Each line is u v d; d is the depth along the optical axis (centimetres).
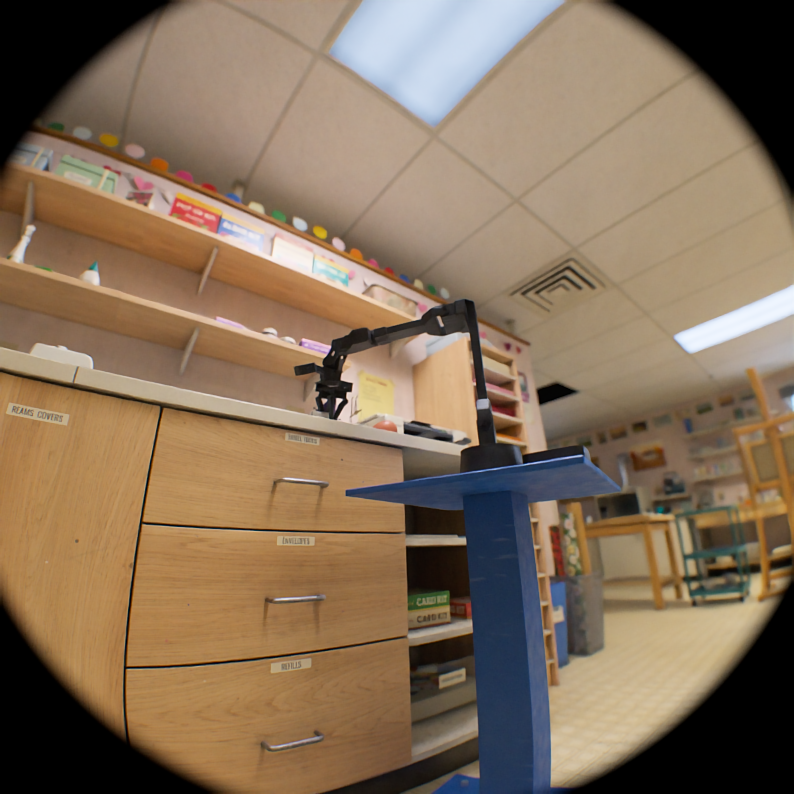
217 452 76.0
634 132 163.5
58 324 117.1
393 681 81.2
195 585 65.4
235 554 71.5
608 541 494.5
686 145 166.3
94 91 135.6
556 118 160.2
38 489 55.3
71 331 119.1
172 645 59.6
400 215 213.6
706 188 189.1
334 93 150.5
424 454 114.6
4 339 105.1
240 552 72.2
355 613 81.9
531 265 253.5
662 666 149.4
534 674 60.7
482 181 193.2
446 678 106.7
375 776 71.9
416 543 100.8
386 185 194.9
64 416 61.1
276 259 151.2
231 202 174.8
